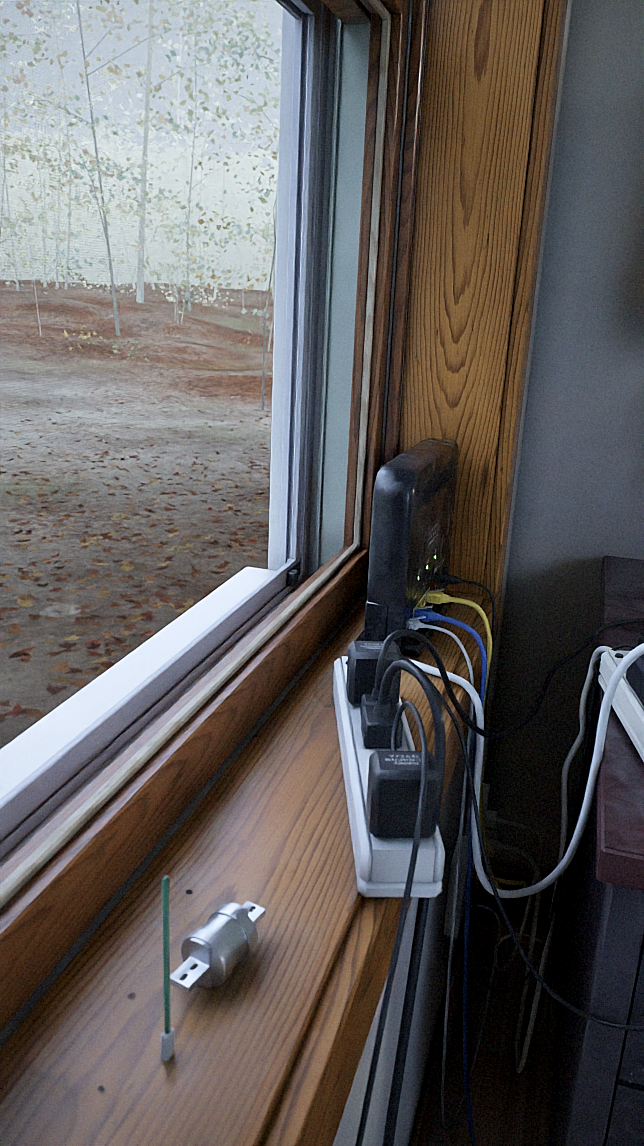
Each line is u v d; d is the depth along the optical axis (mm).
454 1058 1333
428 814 508
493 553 1035
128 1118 376
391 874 512
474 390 982
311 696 771
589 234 1289
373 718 615
